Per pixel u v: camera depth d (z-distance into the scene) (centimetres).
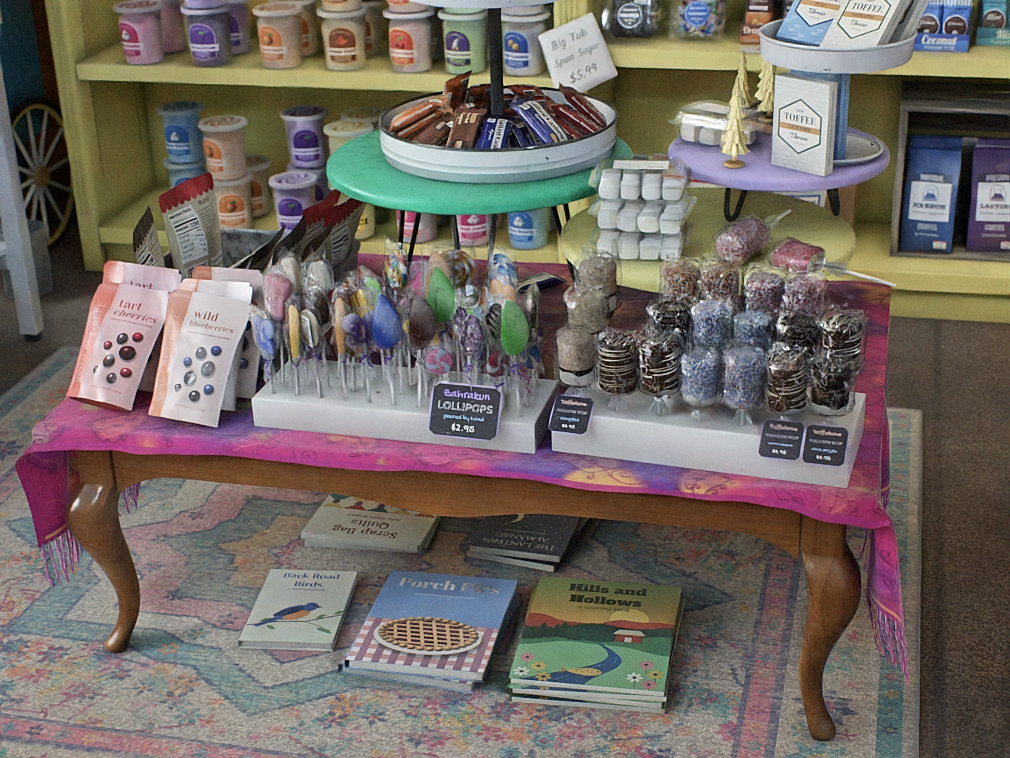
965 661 242.5
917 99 360.2
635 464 214.6
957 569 266.7
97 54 398.1
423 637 245.0
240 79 380.3
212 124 389.2
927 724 228.6
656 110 394.8
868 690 235.5
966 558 269.8
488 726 230.3
